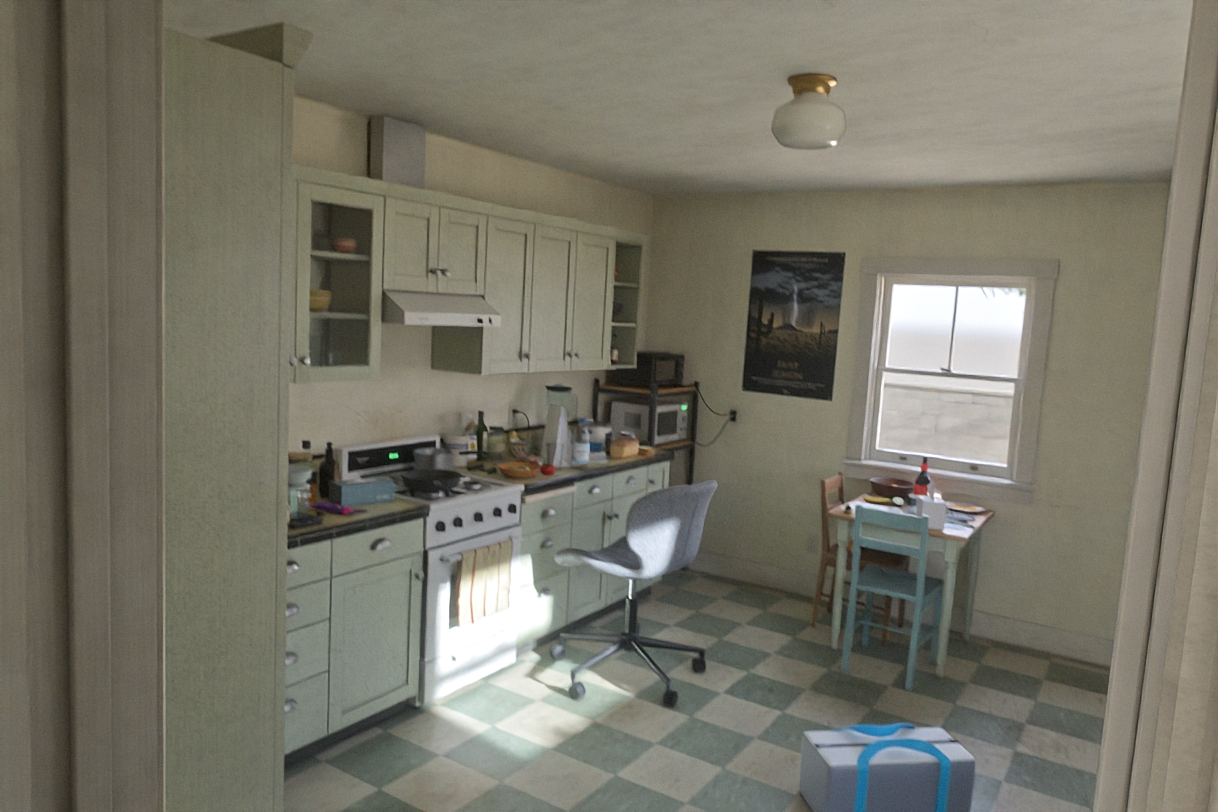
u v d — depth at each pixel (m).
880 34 2.386
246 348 1.198
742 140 3.924
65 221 0.736
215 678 1.213
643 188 5.634
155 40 0.793
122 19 0.762
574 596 4.562
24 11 0.699
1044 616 4.791
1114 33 2.276
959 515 4.684
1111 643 4.609
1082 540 4.666
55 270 0.739
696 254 5.812
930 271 4.981
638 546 3.798
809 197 5.366
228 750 1.242
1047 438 4.727
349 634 3.303
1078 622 4.701
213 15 2.549
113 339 0.785
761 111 3.353
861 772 2.998
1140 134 3.381
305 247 3.274
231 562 1.214
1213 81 0.302
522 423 5.033
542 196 4.965
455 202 3.887
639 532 3.787
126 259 0.787
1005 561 4.882
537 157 4.681
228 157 1.146
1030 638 4.819
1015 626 4.858
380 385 4.100
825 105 2.774
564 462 4.594
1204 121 0.304
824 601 5.458
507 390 4.887
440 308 3.779
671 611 5.121
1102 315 4.549
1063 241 4.626
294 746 3.131
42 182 0.723
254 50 1.230
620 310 5.224
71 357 0.747
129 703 0.834
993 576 4.922
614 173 5.081
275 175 1.207
